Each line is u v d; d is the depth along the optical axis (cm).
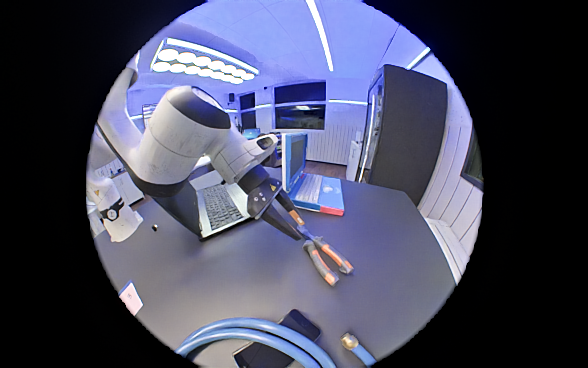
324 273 19.4
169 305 11.1
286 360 6.5
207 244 27.4
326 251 24.9
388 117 54.0
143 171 9.5
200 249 25.6
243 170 19.3
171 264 19.6
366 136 98.9
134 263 15.0
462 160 23.5
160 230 28.5
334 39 101.2
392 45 65.1
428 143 45.4
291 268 23.0
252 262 24.1
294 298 17.1
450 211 31.1
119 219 19.1
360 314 12.4
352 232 31.2
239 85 306.1
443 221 33.7
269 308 15.4
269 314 14.3
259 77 264.9
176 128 9.1
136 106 125.6
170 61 76.5
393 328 7.5
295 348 7.7
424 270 14.7
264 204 19.1
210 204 41.6
